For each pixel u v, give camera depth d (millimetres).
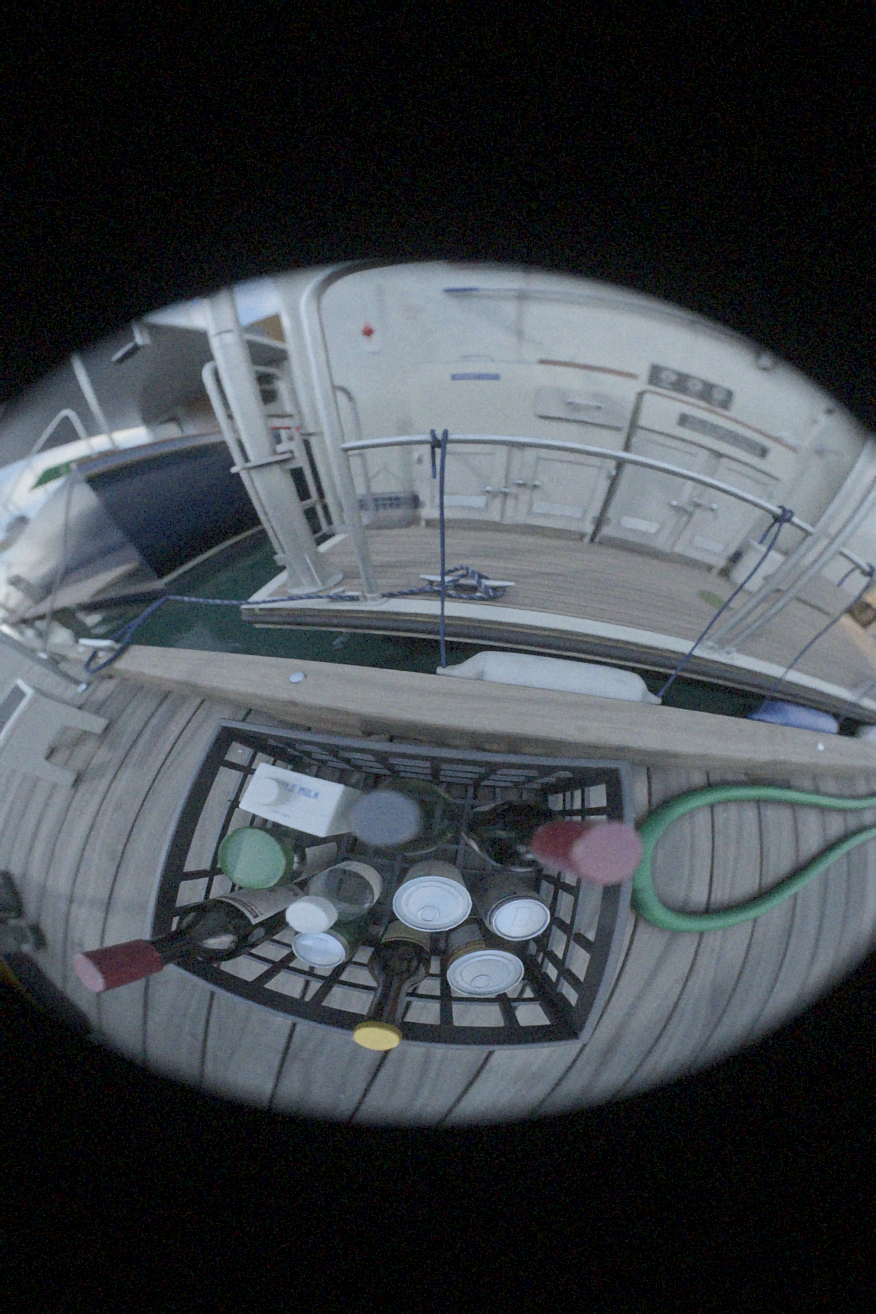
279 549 848
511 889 210
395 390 583
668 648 543
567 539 989
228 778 395
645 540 849
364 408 687
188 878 170
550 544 935
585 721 298
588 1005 68
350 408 635
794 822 234
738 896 188
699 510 609
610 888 144
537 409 439
